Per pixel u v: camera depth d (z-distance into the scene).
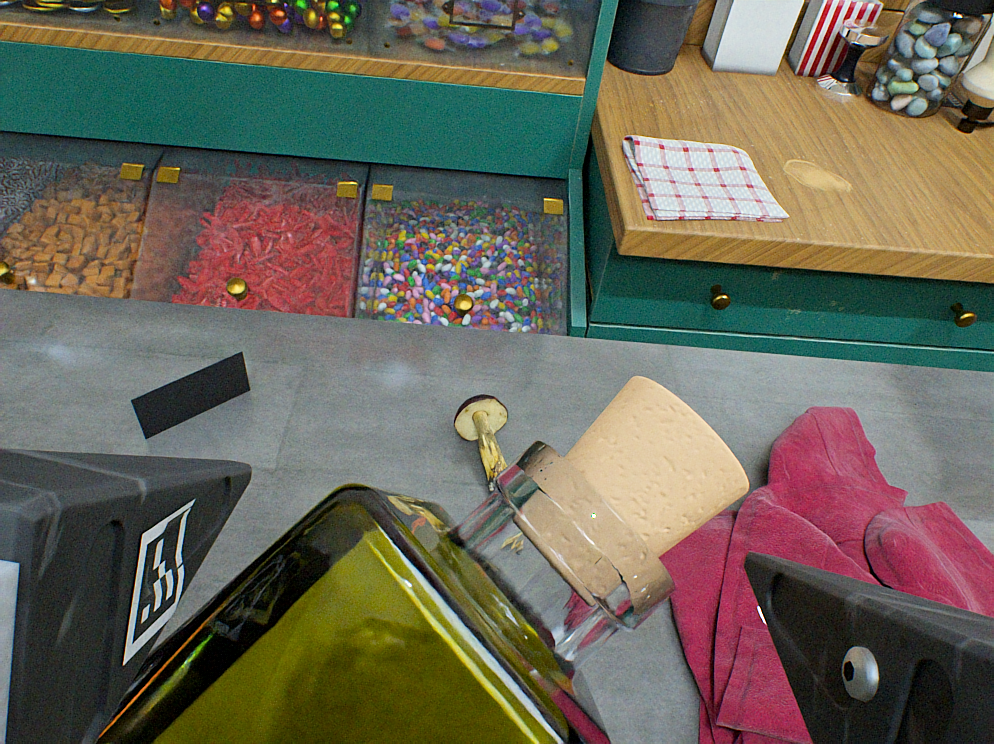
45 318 0.505
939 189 0.791
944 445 0.504
